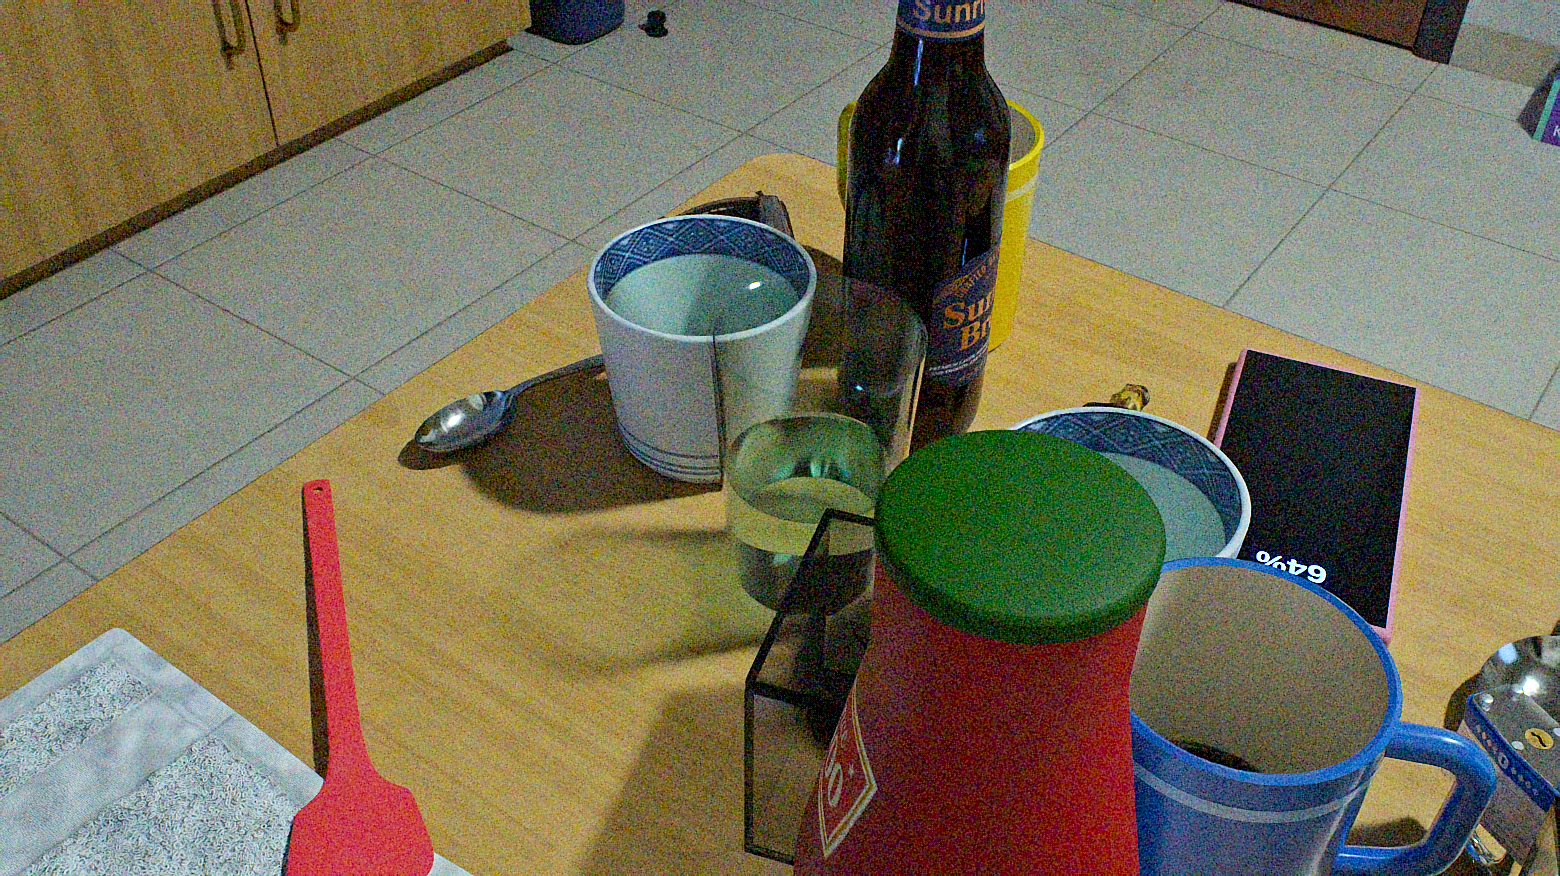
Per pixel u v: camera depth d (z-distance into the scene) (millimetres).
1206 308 707
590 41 2625
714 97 2471
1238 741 474
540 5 2593
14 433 1774
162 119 2010
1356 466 605
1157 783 391
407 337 1939
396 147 2321
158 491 1701
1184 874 406
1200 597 444
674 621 545
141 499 1690
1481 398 1886
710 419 570
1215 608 446
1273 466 604
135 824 468
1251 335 691
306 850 457
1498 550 583
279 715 508
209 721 500
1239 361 660
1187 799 388
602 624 543
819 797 335
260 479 600
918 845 304
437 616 545
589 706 514
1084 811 301
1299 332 1988
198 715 502
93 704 505
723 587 559
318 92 2208
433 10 2330
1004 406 647
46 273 2030
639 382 565
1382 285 2080
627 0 2761
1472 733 449
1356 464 606
